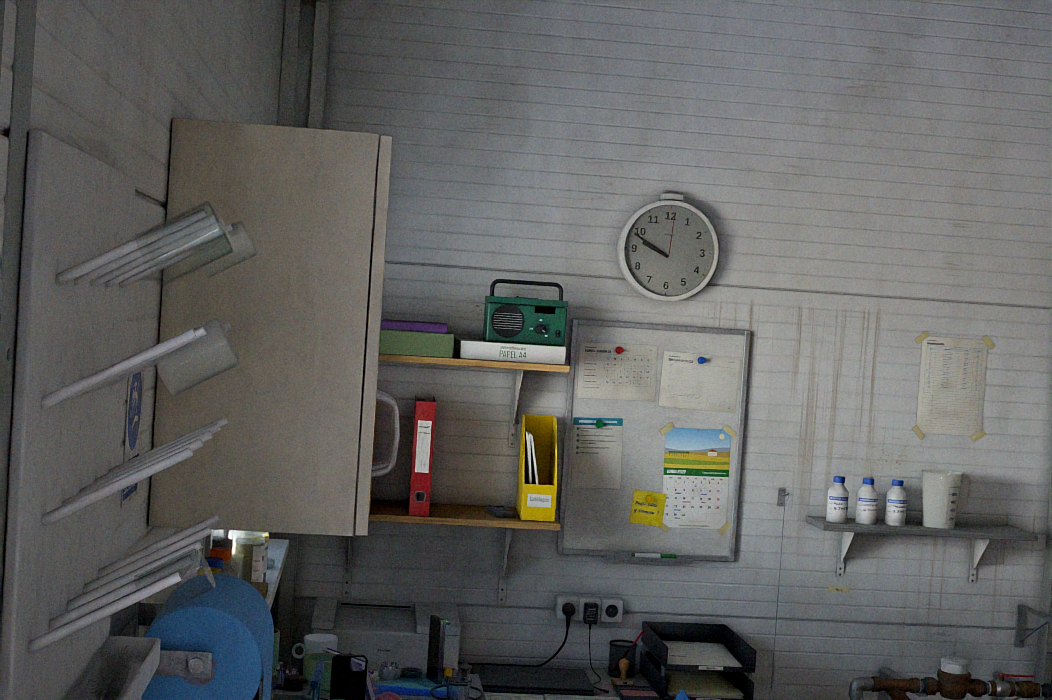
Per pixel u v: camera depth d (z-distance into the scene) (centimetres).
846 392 459.9
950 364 462.8
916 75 458.5
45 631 133.9
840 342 459.1
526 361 425.4
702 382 453.8
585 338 449.6
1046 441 467.2
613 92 448.9
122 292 165.3
